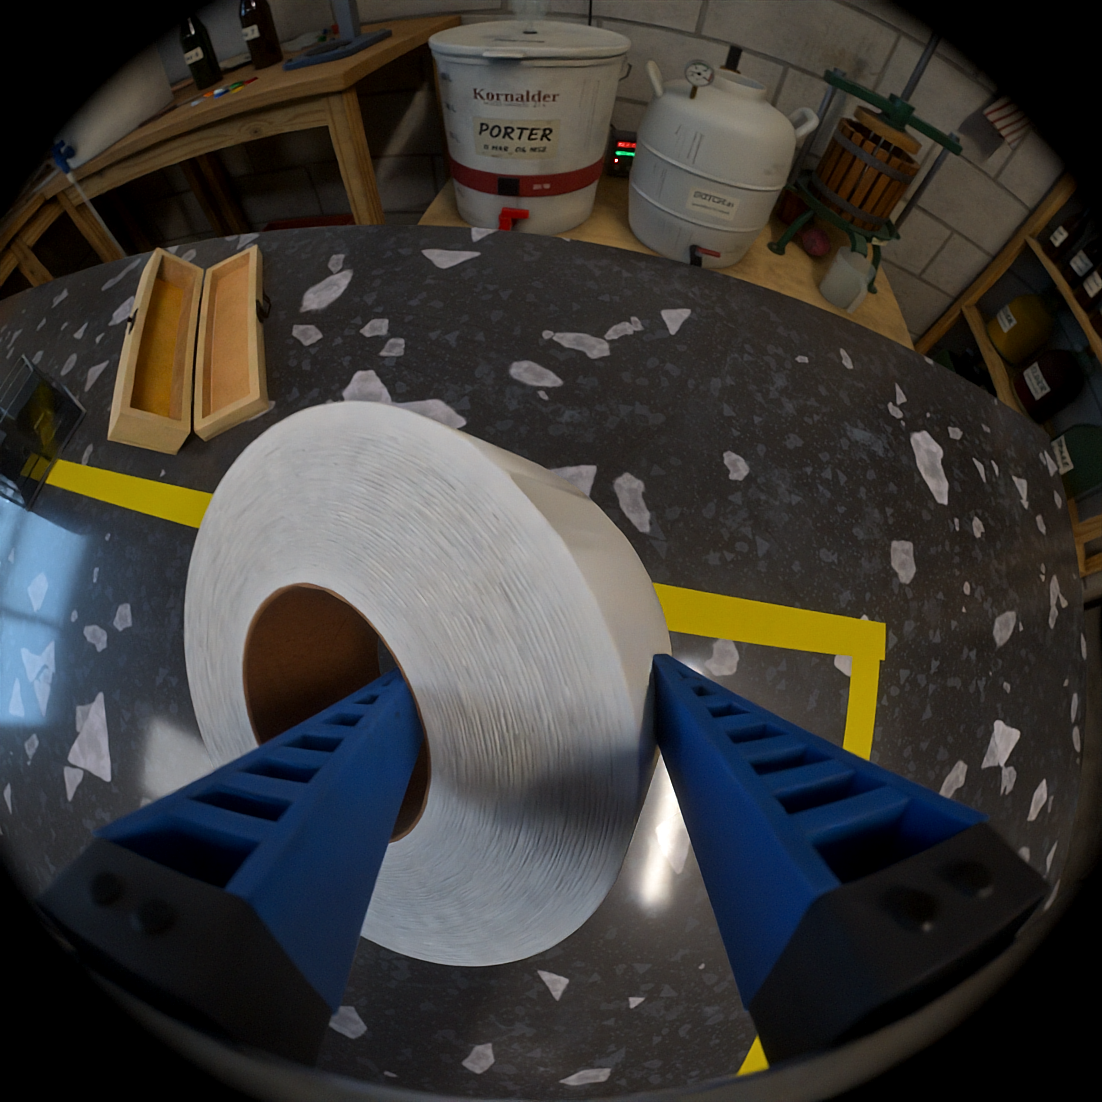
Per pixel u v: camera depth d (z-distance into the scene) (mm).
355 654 146
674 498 277
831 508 282
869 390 322
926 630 258
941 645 255
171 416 265
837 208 678
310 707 123
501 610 75
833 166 615
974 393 343
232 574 104
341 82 393
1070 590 278
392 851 85
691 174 581
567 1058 159
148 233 1146
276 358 298
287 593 99
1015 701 241
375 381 293
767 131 478
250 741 103
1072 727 231
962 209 695
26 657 206
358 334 307
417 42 489
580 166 648
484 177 649
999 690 244
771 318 337
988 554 282
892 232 696
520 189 665
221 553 106
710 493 279
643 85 723
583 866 69
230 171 962
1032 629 262
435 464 80
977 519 291
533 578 73
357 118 492
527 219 739
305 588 99
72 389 288
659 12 520
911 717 238
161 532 251
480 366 300
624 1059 159
